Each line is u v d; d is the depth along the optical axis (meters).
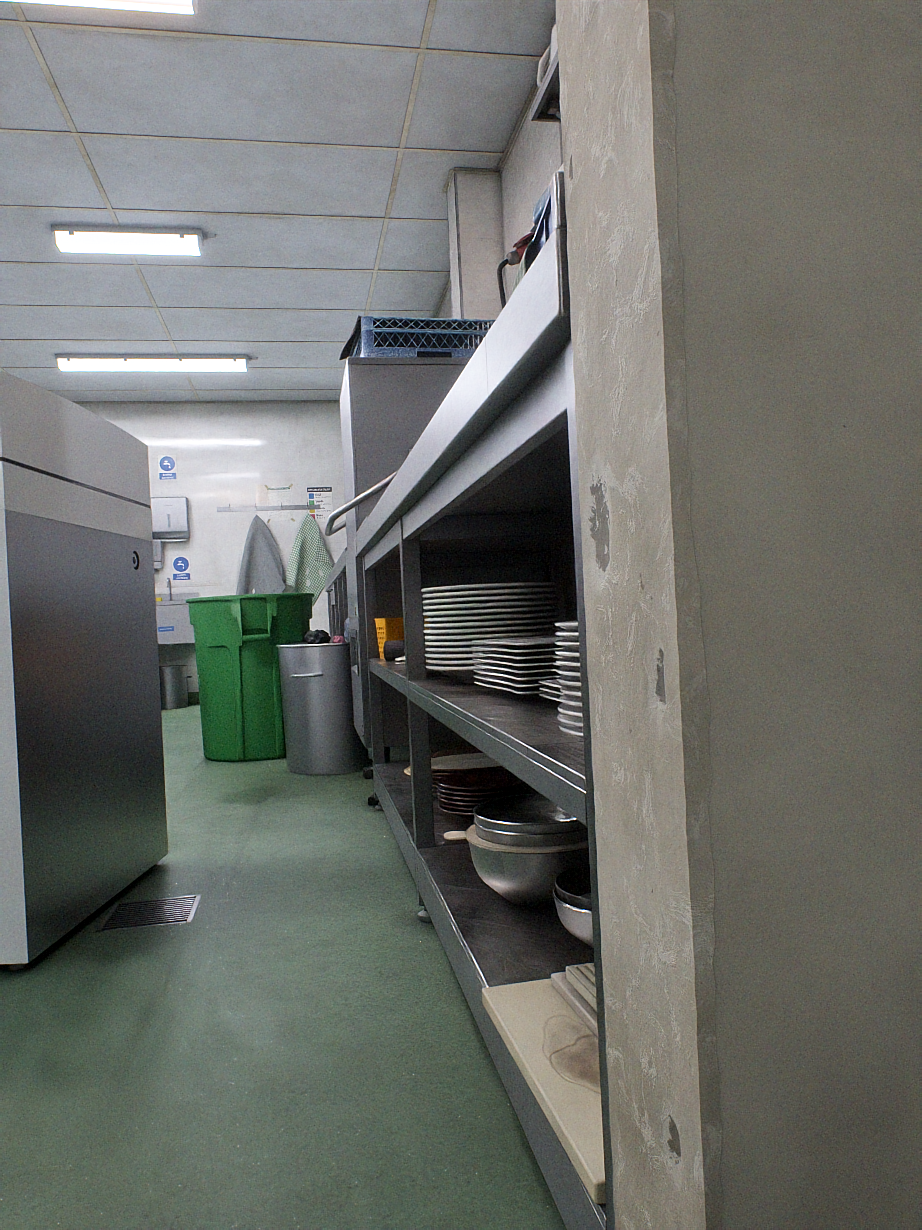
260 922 1.887
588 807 0.688
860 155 0.488
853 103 0.488
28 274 4.575
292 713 3.706
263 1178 1.016
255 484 7.401
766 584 0.477
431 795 1.840
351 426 3.003
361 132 3.394
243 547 7.381
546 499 1.674
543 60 2.029
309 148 3.490
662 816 0.499
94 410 7.171
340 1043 1.331
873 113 0.490
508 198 3.627
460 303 3.709
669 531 0.470
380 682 2.925
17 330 5.406
